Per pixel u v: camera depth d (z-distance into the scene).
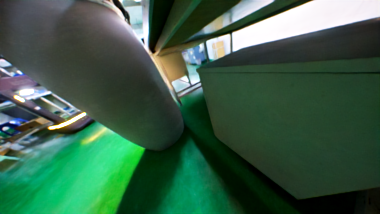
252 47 0.379
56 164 0.954
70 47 0.268
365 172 0.140
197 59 4.450
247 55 0.263
